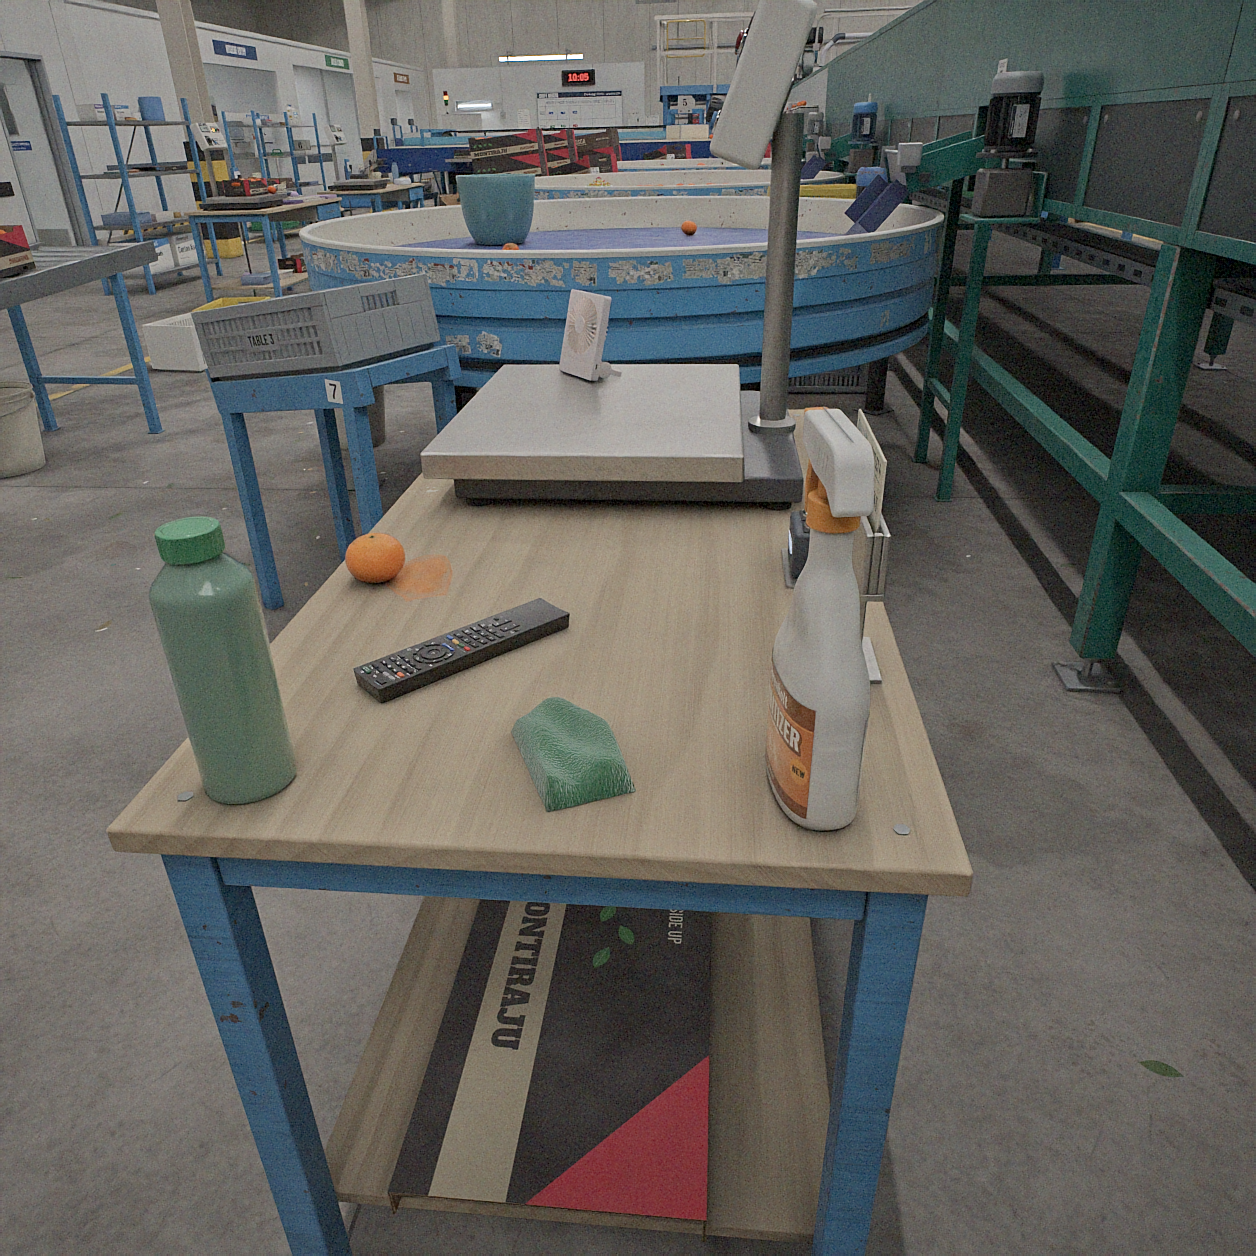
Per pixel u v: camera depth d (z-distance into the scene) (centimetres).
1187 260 174.9
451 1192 91.7
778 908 67.0
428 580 102.6
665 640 89.4
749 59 101.5
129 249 405.6
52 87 1077.9
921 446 364.7
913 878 61.3
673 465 113.4
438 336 231.4
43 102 1076.7
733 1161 97.6
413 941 125.3
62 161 1106.2
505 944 119.7
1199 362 498.1
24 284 349.8
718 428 122.2
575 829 65.4
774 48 100.8
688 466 113.3
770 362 129.2
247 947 75.6
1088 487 213.1
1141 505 189.2
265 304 213.6
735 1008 114.5
